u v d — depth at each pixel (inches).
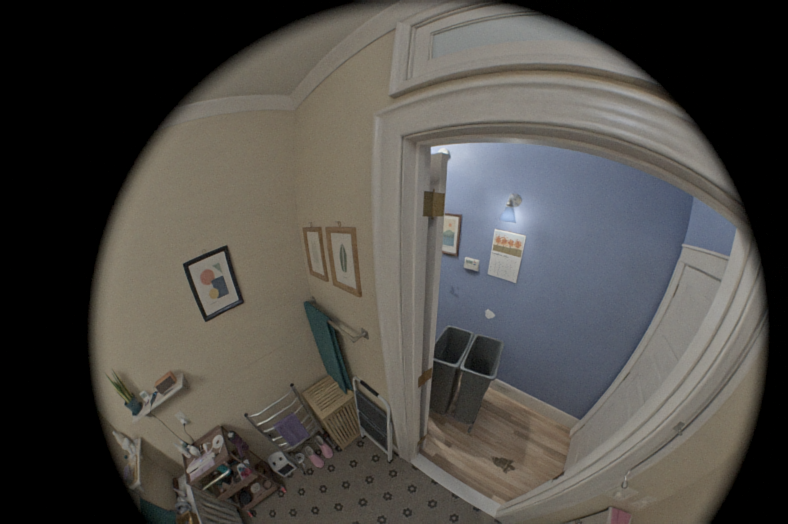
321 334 47.78
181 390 24.56
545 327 65.74
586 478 19.83
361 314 36.60
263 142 21.60
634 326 43.71
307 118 21.11
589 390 62.40
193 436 27.42
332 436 63.44
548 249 53.63
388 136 15.88
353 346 45.71
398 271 25.00
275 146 24.24
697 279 18.47
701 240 15.59
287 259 40.92
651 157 5.01
